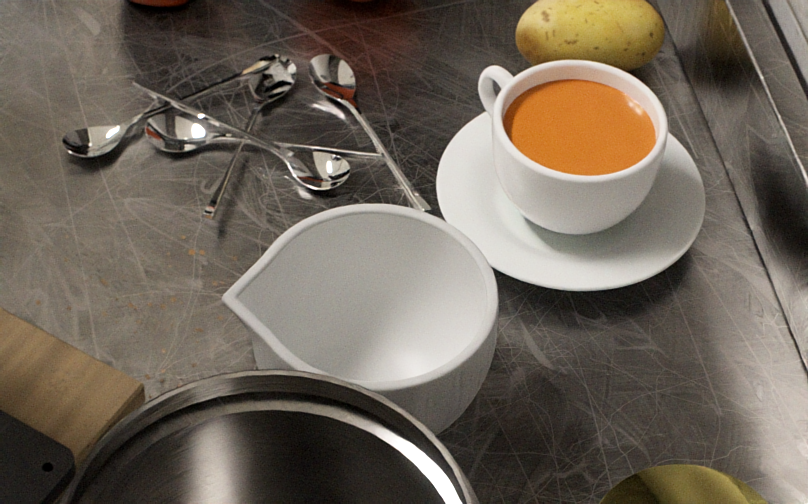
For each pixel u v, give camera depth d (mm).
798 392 1054
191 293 1063
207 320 1053
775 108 1052
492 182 1114
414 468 851
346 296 1021
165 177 1112
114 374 1009
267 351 936
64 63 1163
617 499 982
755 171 1096
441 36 1198
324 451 876
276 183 1115
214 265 1076
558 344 1061
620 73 1085
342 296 1021
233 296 946
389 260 1013
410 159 1134
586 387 1045
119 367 1030
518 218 1102
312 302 1013
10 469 958
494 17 1212
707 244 1112
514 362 1051
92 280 1064
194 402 845
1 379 1002
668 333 1071
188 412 852
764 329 1078
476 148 1118
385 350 1027
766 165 1076
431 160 1134
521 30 1158
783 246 1069
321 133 1141
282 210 1103
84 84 1153
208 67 1168
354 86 1162
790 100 1056
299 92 1160
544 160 1056
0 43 1170
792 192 1043
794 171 1035
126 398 1001
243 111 1148
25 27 1180
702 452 1026
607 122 1077
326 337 1021
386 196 1115
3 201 1093
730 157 1135
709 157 1153
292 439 873
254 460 881
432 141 1144
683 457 1023
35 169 1110
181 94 1153
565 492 1004
